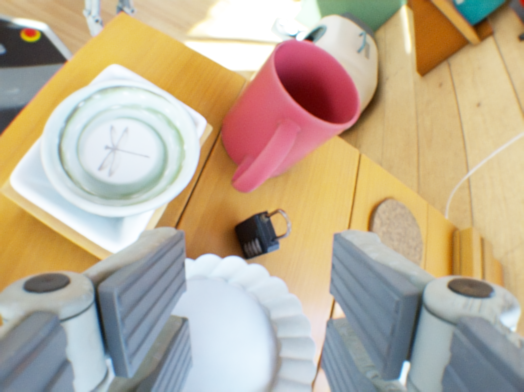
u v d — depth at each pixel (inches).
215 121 10.81
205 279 8.68
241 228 9.28
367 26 58.64
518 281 17.04
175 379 2.97
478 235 14.83
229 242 9.54
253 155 9.72
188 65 11.11
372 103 49.92
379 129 44.28
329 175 12.48
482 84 27.67
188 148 7.26
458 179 26.36
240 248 9.64
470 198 24.18
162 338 3.09
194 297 8.35
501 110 24.19
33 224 6.98
